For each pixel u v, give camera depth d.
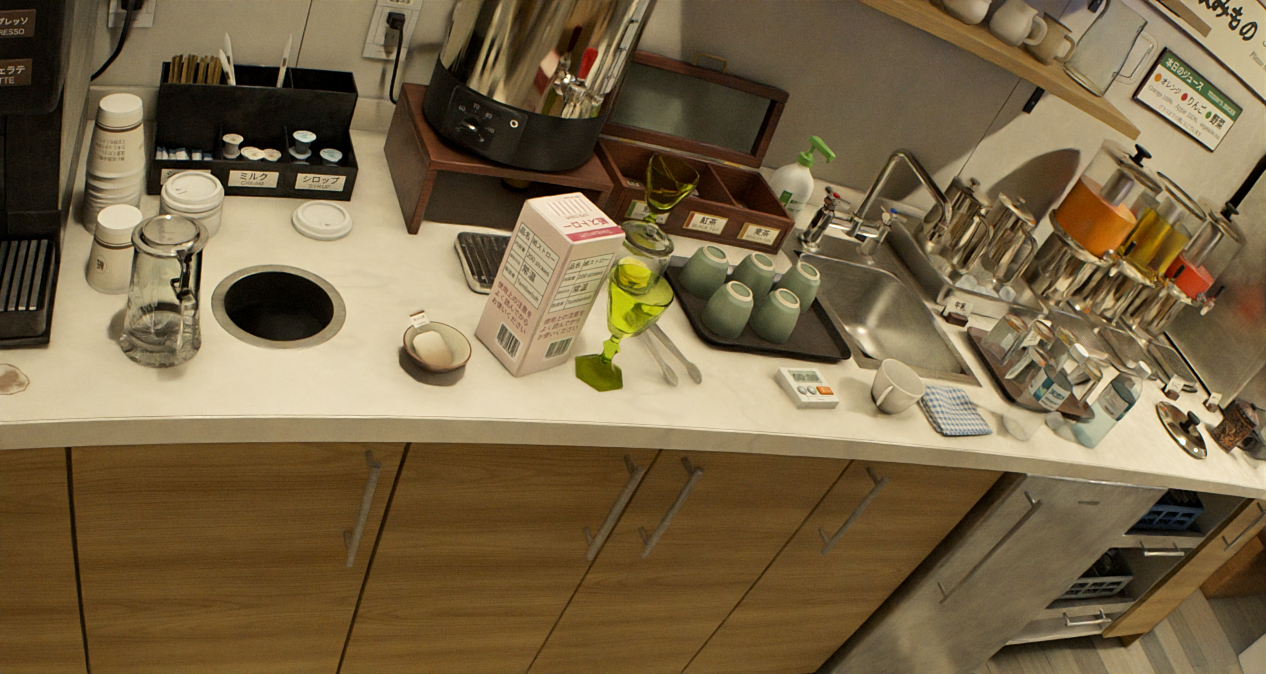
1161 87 1.661
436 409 1.133
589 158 1.362
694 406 1.296
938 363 1.701
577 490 1.375
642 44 1.449
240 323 1.518
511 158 1.238
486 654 1.709
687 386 1.317
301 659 1.561
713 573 1.679
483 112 1.191
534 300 1.125
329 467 1.195
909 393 1.461
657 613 1.748
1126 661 2.868
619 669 1.901
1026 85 1.644
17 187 0.944
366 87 1.402
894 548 1.785
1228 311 2.109
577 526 1.451
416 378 1.153
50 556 1.174
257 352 1.096
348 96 1.289
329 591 1.422
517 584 1.543
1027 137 1.773
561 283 1.096
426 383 1.153
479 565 1.470
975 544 1.806
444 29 1.345
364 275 1.238
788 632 1.972
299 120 1.301
